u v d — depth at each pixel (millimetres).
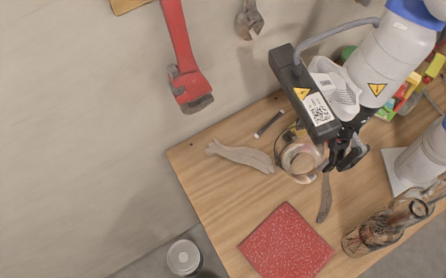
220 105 845
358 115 428
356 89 397
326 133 345
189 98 646
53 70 491
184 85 612
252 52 736
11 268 937
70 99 556
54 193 753
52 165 669
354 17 851
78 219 921
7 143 553
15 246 847
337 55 977
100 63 531
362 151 452
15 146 569
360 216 772
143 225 1242
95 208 923
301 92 366
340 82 395
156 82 644
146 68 599
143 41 544
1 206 680
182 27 508
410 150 730
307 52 867
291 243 745
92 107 601
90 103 590
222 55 688
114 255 1346
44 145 609
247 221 779
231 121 900
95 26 472
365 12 861
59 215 845
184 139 885
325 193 797
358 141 460
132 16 493
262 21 607
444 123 581
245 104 913
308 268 719
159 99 692
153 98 678
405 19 341
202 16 571
